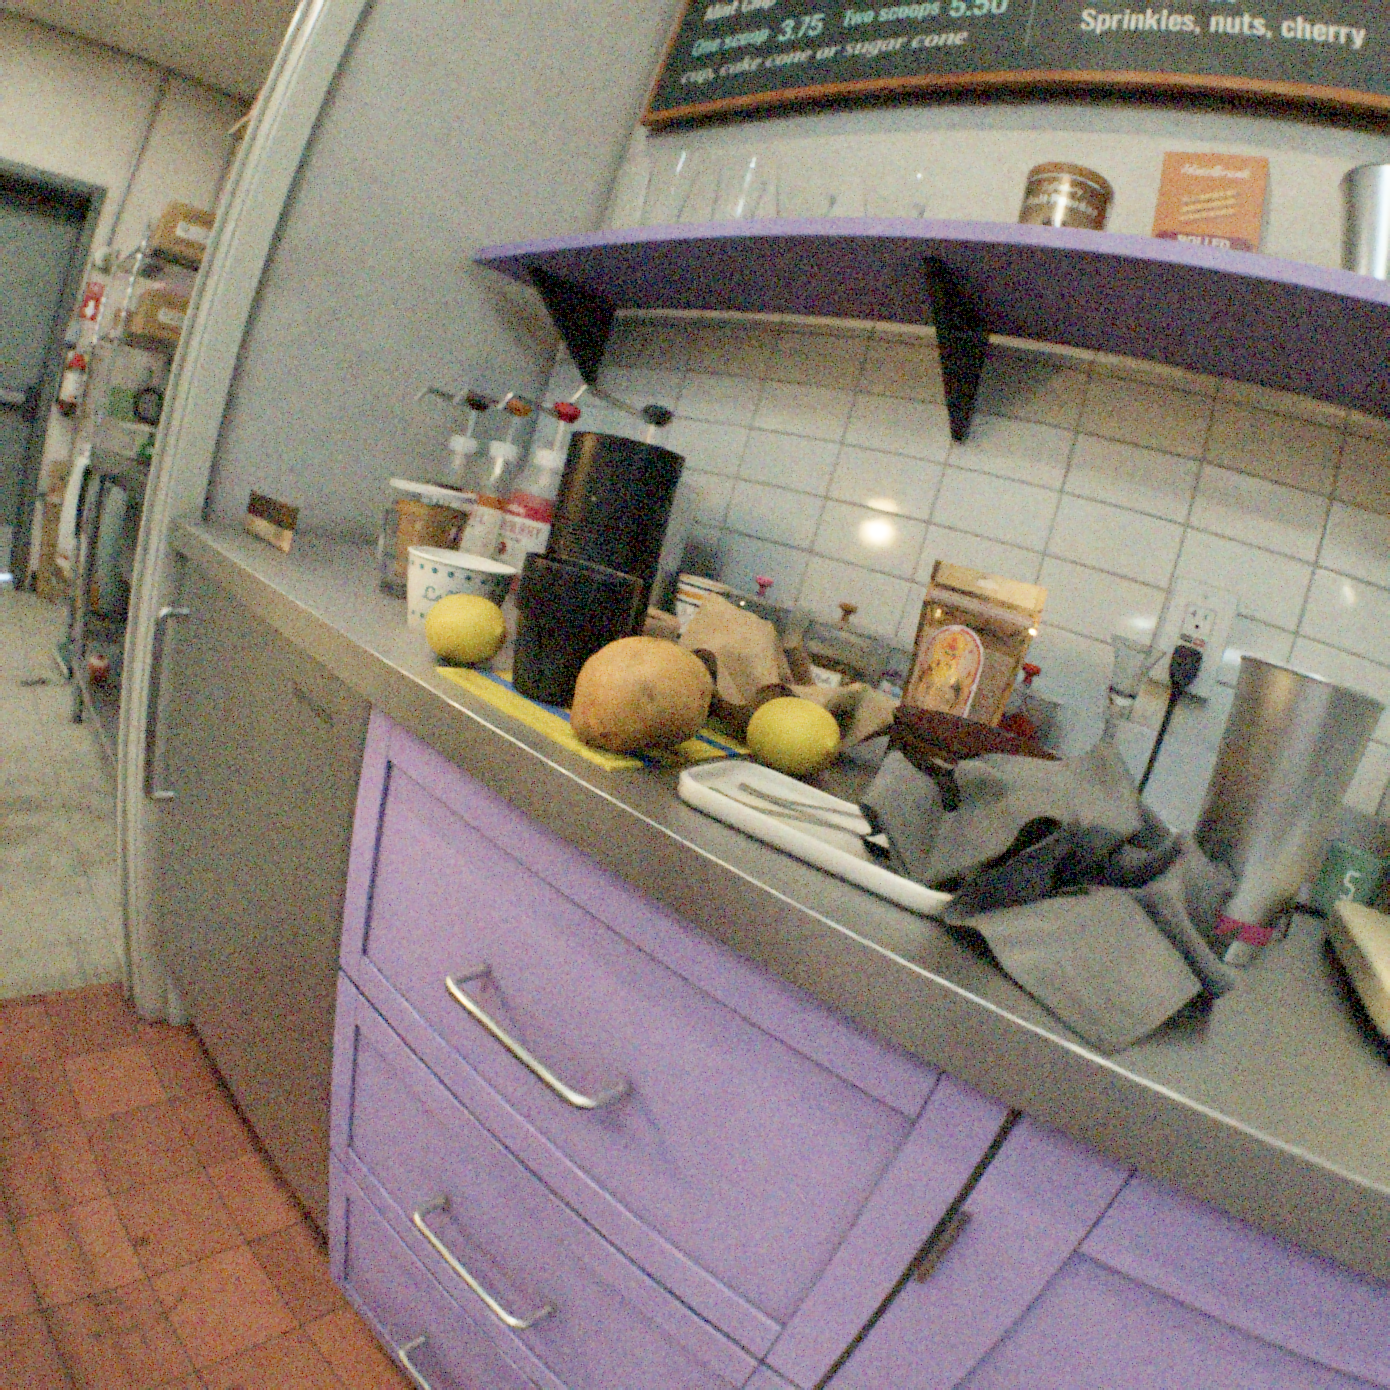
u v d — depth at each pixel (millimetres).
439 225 1061
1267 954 386
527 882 450
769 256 821
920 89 873
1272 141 625
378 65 861
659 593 962
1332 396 593
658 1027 388
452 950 500
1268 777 343
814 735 480
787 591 1048
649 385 1203
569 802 404
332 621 586
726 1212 359
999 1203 267
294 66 772
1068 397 809
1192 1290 212
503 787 437
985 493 877
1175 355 686
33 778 1624
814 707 494
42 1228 624
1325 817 331
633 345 1226
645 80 1220
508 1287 481
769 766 502
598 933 414
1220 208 549
